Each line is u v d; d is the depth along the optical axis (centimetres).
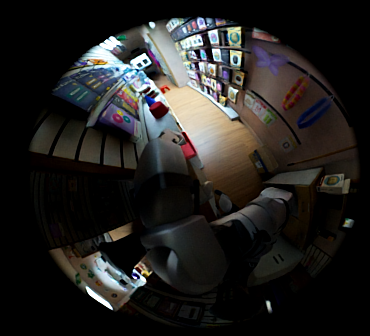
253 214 7.3
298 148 41.8
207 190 11.8
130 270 53.1
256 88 43.3
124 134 30.4
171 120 56.1
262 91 40.3
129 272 47.1
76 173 11.7
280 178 71.8
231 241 5.1
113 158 24.5
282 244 48.1
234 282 6.1
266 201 7.8
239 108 100.0
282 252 34.4
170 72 100.6
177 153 7.0
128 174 38.7
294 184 40.9
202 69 63.4
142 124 58.0
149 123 61.9
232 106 112.0
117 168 26.5
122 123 25.7
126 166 30.4
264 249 10.3
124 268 47.3
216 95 106.4
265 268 26.4
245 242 5.3
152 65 171.9
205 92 128.3
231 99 83.5
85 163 12.6
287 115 35.2
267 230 5.6
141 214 5.5
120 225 89.3
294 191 62.8
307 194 25.0
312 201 18.8
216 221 8.4
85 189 57.6
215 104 131.9
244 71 31.6
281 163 78.1
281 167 80.6
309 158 30.8
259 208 7.8
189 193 6.4
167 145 6.7
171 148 6.8
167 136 8.7
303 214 27.0
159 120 59.2
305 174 35.3
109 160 22.3
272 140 77.6
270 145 86.2
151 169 5.1
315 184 19.0
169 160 5.7
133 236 139.2
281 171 84.3
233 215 8.4
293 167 57.8
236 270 10.9
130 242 109.1
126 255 75.2
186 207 5.6
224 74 48.8
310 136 21.4
